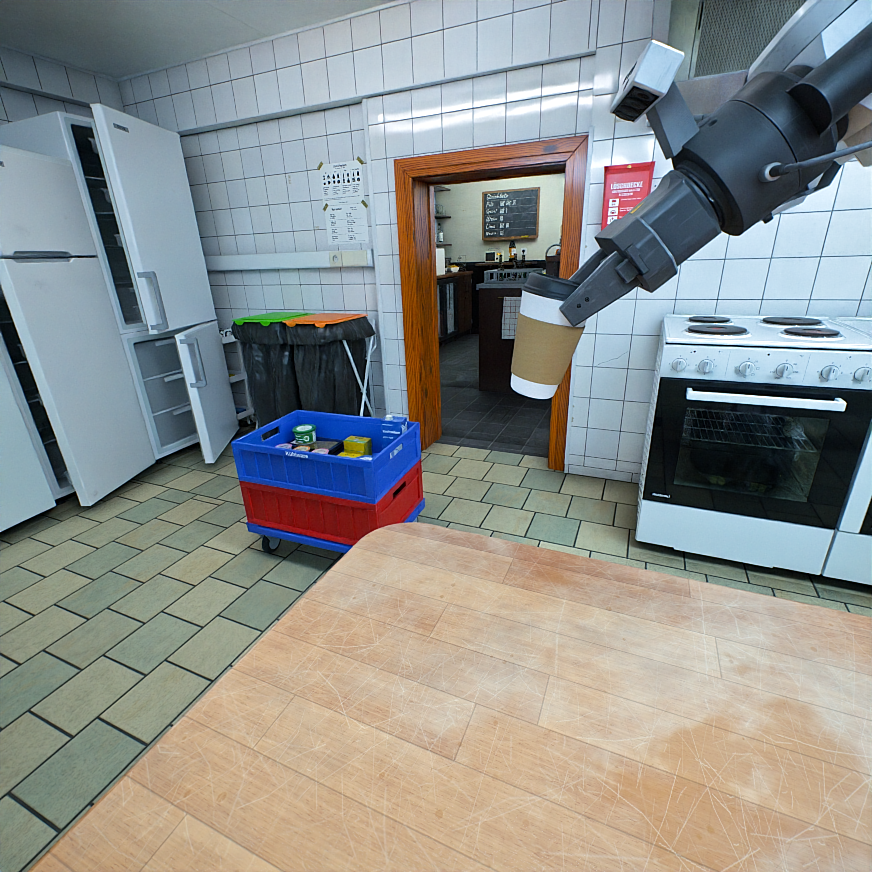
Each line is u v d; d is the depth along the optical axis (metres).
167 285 2.510
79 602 1.688
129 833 0.246
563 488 2.367
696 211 0.341
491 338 3.878
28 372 2.547
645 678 0.324
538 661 0.340
